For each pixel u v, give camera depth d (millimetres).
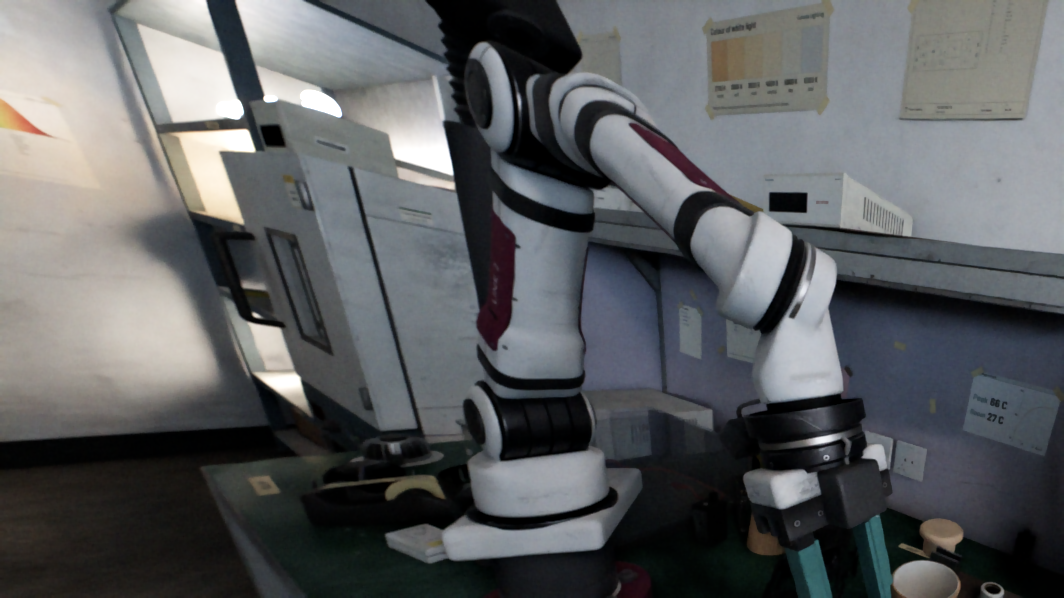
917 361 878
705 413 1117
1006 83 735
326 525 591
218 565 1312
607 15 1104
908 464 937
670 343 1214
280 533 563
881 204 727
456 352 943
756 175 1014
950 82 775
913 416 914
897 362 900
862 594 668
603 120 228
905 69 804
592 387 1111
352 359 852
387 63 1440
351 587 501
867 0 808
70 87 1478
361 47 1350
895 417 935
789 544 230
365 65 1497
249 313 980
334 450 1143
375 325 836
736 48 956
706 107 1029
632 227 856
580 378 408
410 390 905
